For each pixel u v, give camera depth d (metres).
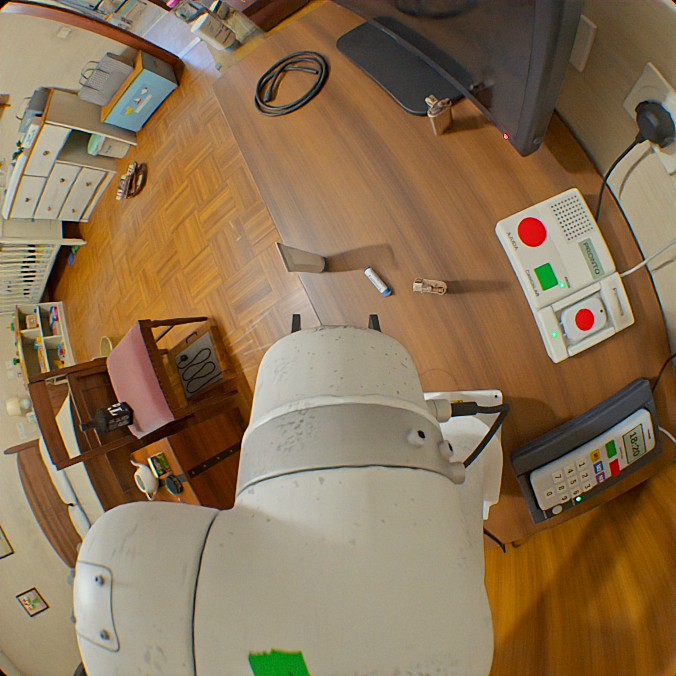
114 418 1.080
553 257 0.282
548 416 0.330
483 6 0.103
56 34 0.551
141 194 1.715
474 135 0.322
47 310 2.385
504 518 0.361
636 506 0.270
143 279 1.753
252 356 1.458
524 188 0.310
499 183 0.321
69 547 1.668
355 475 0.073
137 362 1.120
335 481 0.072
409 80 0.327
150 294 1.733
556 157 0.284
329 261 0.419
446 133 0.335
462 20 0.138
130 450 1.303
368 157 0.379
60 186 1.528
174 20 1.553
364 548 0.059
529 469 0.315
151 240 1.690
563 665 0.123
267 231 1.350
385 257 0.389
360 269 0.404
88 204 1.959
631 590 0.153
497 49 0.140
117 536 0.051
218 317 1.515
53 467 1.706
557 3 0.054
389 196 0.377
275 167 0.433
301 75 0.396
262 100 0.429
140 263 1.756
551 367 0.325
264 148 0.437
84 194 1.794
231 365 1.500
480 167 0.327
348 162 0.390
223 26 0.409
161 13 1.650
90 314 2.151
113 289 1.933
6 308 1.907
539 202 0.305
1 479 1.377
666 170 0.138
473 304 0.355
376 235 0.390
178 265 1.601
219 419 1.387
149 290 1.734
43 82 0.842
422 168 0.355
